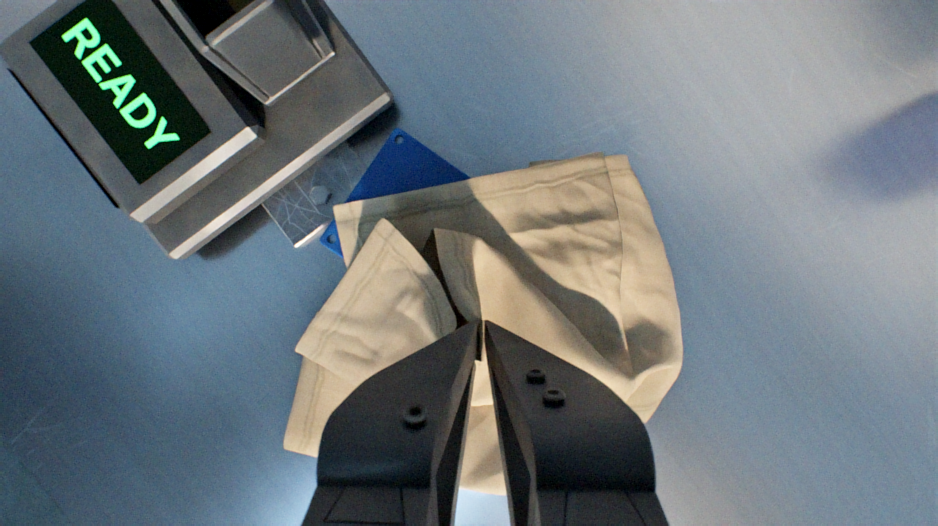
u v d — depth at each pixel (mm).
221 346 198
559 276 179
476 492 204
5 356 196
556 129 199
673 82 200
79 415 197
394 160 181
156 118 164
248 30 135
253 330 198
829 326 206
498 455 193
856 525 209
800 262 204
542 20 197
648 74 200
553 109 199
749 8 200
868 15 201
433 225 181
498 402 116
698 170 202
